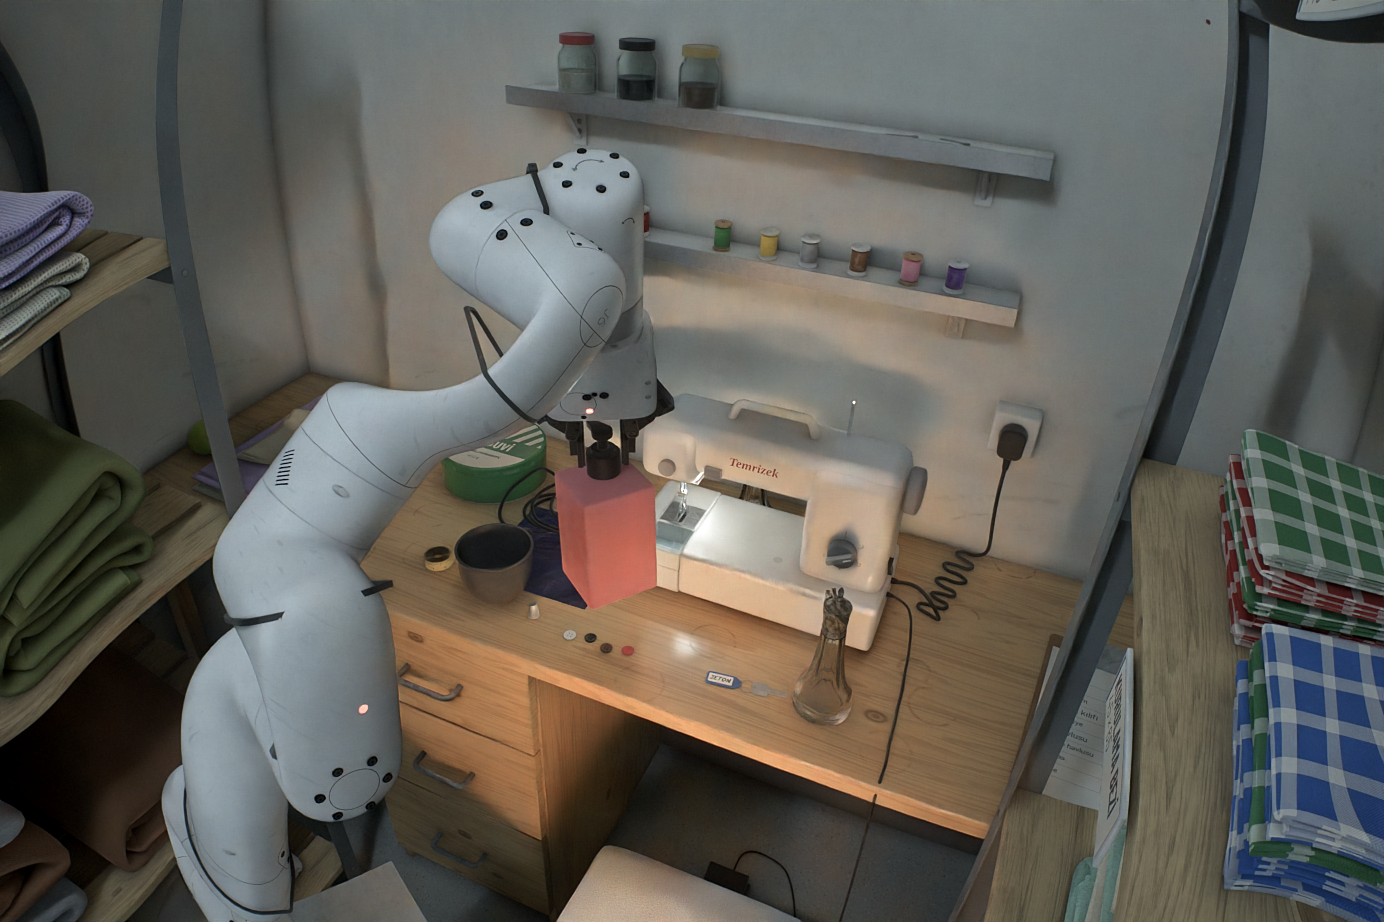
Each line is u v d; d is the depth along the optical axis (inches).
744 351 57.98
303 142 64.16
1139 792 15.85
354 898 39.95
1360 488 20.60
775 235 51.13
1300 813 12.08
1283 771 13.12
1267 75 19.92
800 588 49.04
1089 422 51.29
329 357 73.83
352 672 20.32
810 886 68.66
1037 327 49.90
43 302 31.43
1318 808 12.17
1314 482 20.65
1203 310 23.90
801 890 68.33
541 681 51.24
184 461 62.35
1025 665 49.38
